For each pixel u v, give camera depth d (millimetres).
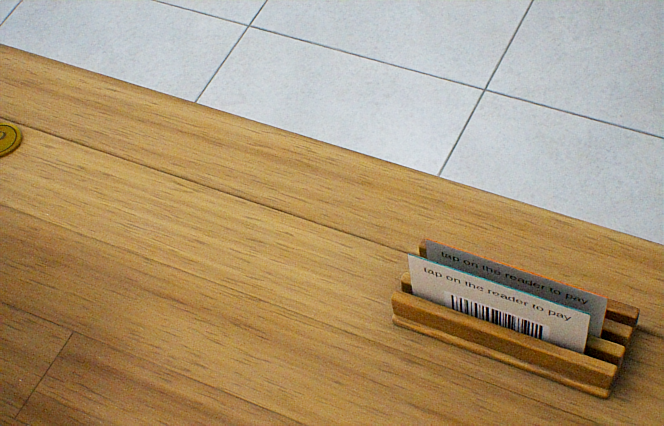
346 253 576
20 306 583
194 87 1880
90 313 575
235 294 570
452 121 1768
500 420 513
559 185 1672
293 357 545
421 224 580
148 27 1977
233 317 562
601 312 489
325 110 1814
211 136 633
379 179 601
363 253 575
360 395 529
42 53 1973
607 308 513
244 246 587
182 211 605
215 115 641
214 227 596
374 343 544
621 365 521
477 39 1862
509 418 513
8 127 654
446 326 528
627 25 1838
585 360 499
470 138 1744
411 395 526
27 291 587
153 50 1942
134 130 643
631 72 1780
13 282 592
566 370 510
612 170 1676
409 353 539
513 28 1866
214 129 636
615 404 510
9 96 671
